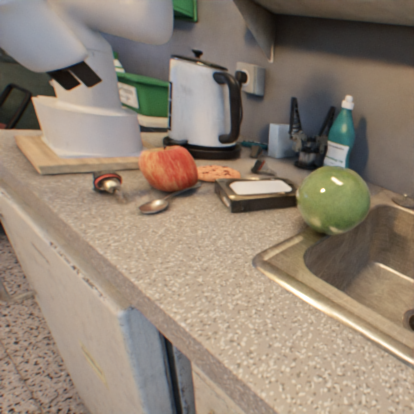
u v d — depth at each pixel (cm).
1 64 137.6
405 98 63.0
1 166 37.0
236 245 31.4
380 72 64.1
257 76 79.5
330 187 32.7
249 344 19.9
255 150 69.1
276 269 28.4
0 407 75.2
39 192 32.2
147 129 127.0
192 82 53.3
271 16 73.2
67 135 39.8
